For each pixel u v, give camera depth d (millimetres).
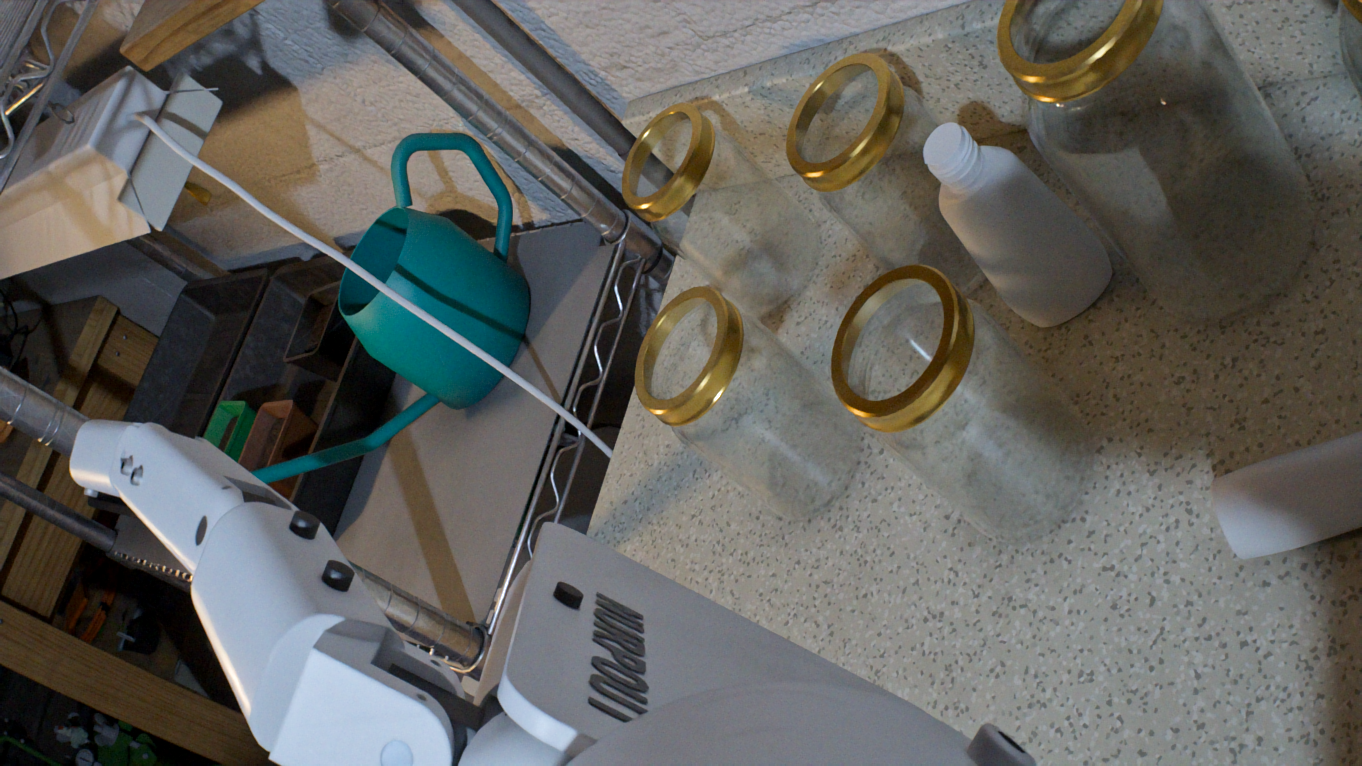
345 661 145
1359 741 470
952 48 711
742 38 820
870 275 794
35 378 2264
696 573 788
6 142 1509
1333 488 481
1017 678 598
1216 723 519
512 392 1042
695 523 810
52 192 1028
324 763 144
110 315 2194
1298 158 609
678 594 208
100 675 2185
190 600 3067
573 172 1000
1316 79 620
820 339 801
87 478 230
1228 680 524
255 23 1066
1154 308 633
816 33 786
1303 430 548
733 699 115
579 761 116
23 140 718
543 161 978
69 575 2229
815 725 108
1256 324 588
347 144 1212
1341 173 588
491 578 945
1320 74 615
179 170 933
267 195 1424
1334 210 582
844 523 719
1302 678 500
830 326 800
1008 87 722
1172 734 531
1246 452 564
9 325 2646
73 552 2201
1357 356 543
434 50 918
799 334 818
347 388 1166
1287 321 577
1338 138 597
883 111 652
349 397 1167
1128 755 541
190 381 1619
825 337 799
